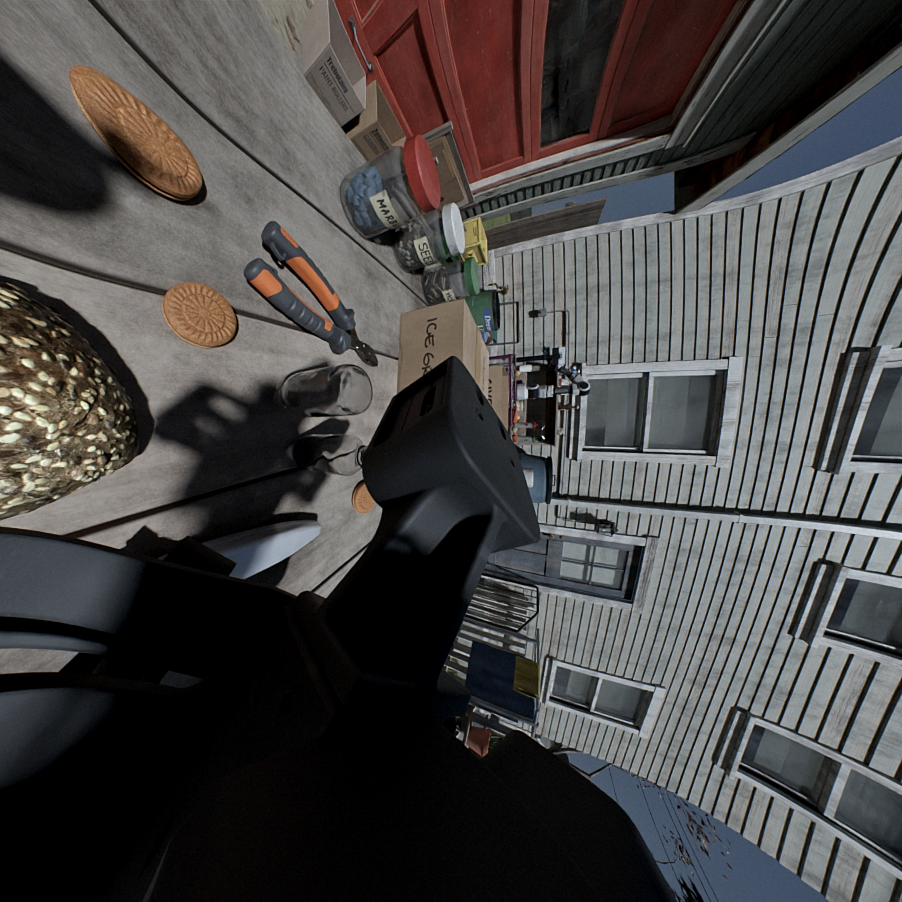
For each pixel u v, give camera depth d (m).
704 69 1.117
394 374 0.389
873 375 1.491
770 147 1.282
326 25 0.782
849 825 2.074
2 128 0.080
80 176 0.092
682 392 2.201
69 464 0.081
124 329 0.111
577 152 1.605
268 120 0.166
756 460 1.922
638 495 2.433
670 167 1.588
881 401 1.772
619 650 2.750
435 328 0.368
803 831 2.196
